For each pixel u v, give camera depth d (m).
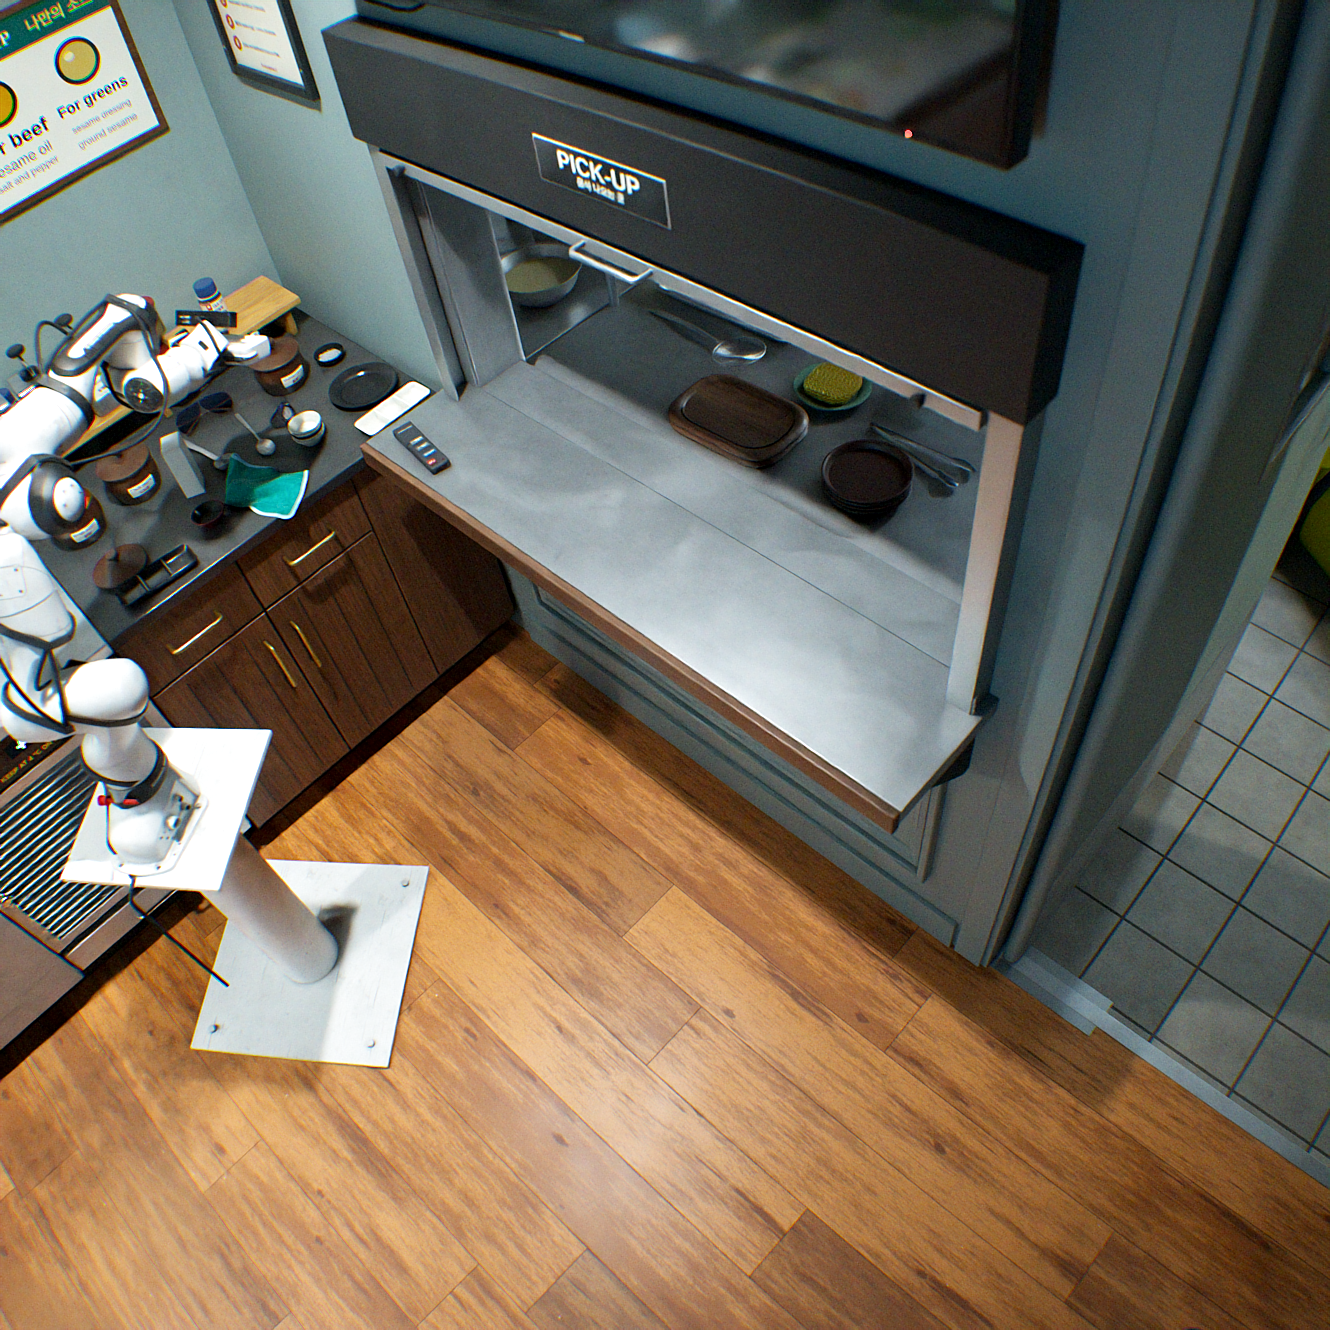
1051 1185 2.066
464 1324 1.998
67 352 1.655
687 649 1.803
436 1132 2.250
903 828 2.216
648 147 1.320
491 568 2.837
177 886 1.827
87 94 2.103
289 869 2.671
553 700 2.945
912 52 0.961
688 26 1.127
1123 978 2.319
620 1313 1.994
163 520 2.243
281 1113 2.296
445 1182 2.181
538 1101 2.277
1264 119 0.892
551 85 1.413
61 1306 2.038
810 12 1.008
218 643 2.271
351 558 2.446
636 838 2.660
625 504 2.030
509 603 2.969
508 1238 2.100
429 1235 2.113
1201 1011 2.251
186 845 1.875
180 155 2.351
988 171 1.088
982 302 1.116
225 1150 2.249
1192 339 1.052
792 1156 2.159
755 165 1.216
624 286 2.571
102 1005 2.486
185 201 2.421
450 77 1.508
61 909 2.291
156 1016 2.460
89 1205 2.179
